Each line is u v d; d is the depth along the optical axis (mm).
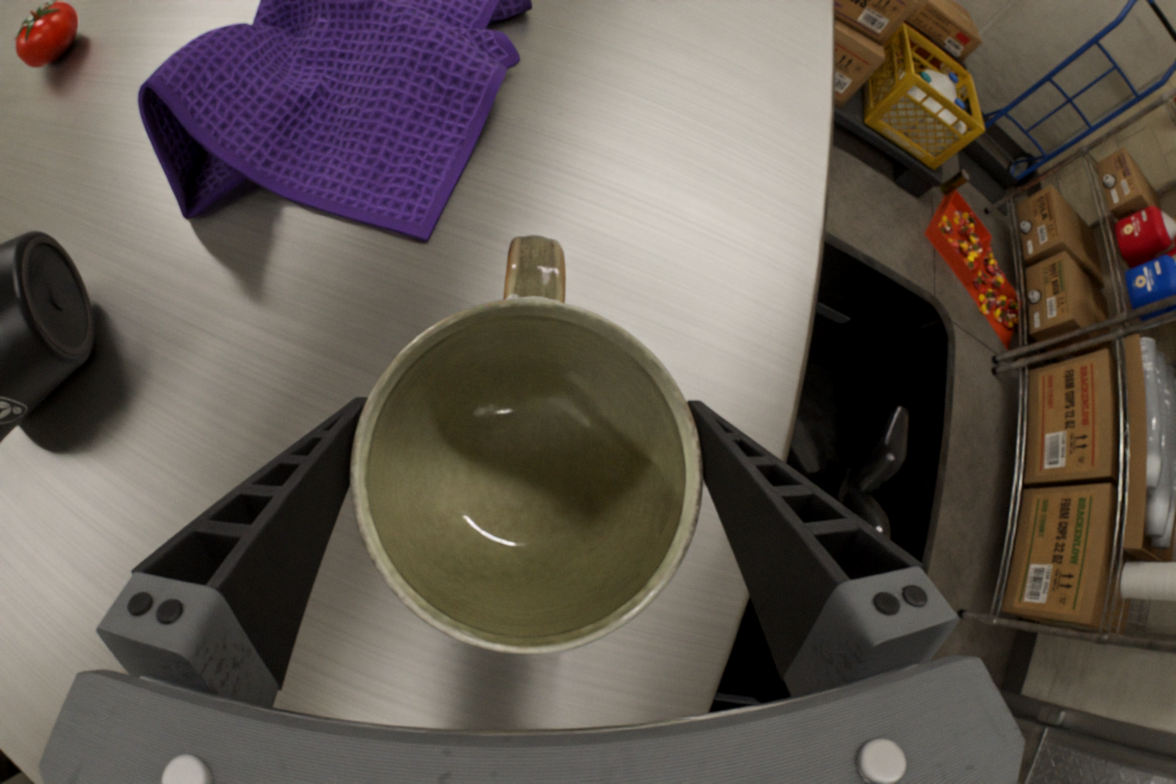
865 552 75
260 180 172
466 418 166
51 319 120
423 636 163
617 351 133
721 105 234
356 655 157
